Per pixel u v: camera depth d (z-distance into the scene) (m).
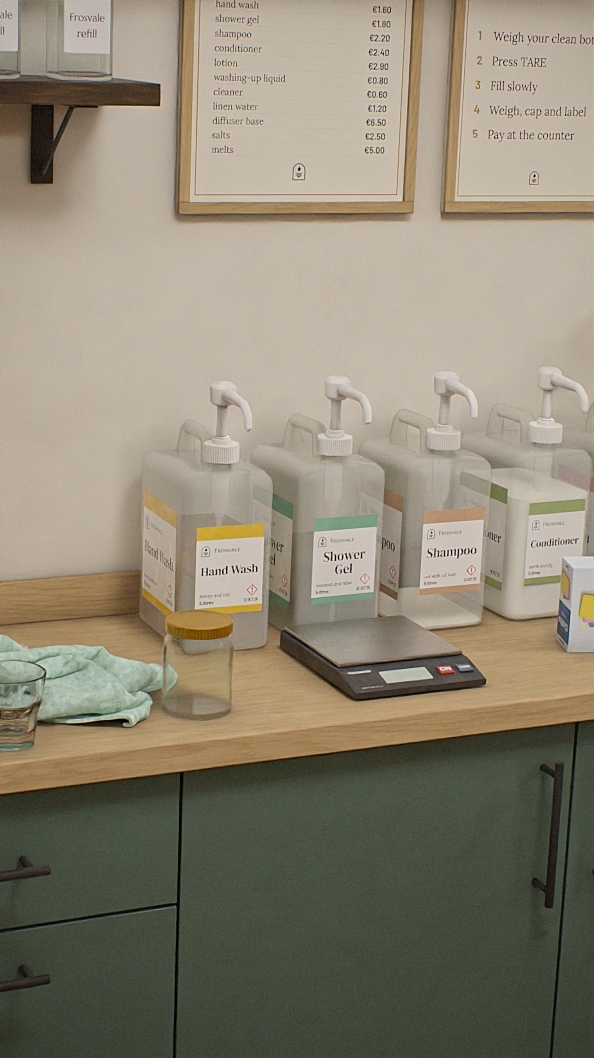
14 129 2.645
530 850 2.651
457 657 2.643
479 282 2.990
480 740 2.575
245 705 2.507
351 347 2.928
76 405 2.773
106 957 2.424
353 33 2.802
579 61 2.961
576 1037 2.761
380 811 2.537
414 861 2.578
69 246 2.715
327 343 2.910
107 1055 2.457
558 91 2.959
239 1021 2.525
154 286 2.779
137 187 2.735
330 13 2.781
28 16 2.617
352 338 2.925
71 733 2.387
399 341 2.958
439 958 2.631
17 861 2.344
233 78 2.745
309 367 2.907
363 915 2.565
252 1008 2.529
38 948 2.383
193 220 2.779
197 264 2.797
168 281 2.786
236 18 2.726
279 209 2.811
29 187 2.672
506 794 2.613
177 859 2.432
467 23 2.871
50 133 2.661
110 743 2.360
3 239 2.675
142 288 2.772
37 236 2.693
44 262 2.706
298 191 2.825
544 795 2.638
